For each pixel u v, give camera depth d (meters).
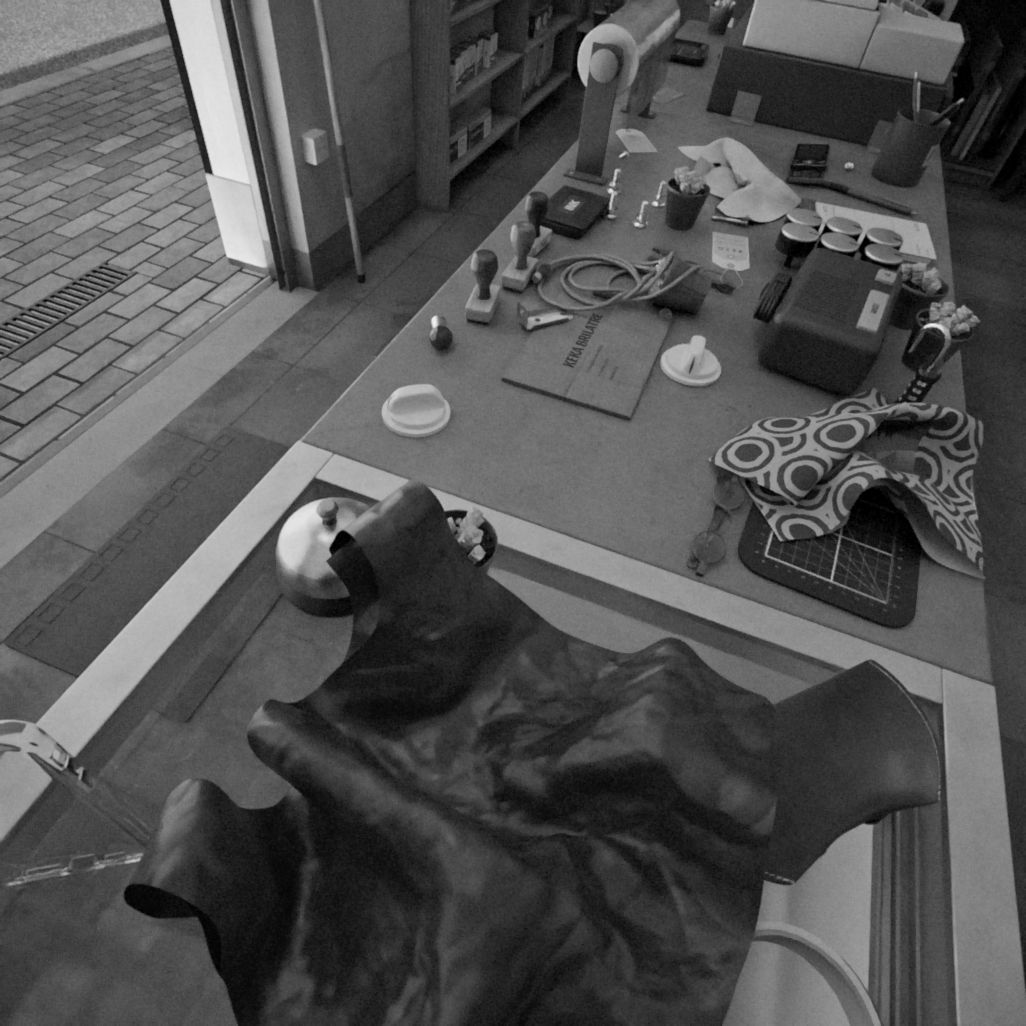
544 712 0.411
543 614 0.586
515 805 0.373
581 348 0.666
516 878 0.290
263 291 2.316
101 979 1.046
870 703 0.405
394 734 0.397
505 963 0.275
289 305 2.274
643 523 0.527
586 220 0.820
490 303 0.681
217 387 1.973
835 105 1.087
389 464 0.547
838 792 0.366
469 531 0.423
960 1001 0.335
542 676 0.432
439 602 0.389
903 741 0.391
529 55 3.253
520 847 0.351
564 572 0.497
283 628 1.472
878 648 0.468
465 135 2.814
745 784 0.334
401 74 2.405
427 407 0.576
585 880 0.327
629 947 0.316
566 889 0.304
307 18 1.874
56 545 1.567
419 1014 0.272
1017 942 0.354
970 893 0.368
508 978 0.276
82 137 3.002
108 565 1.534
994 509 1.895
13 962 1.051
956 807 0.399
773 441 0.560
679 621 0.487
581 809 0.367
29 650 1.385
